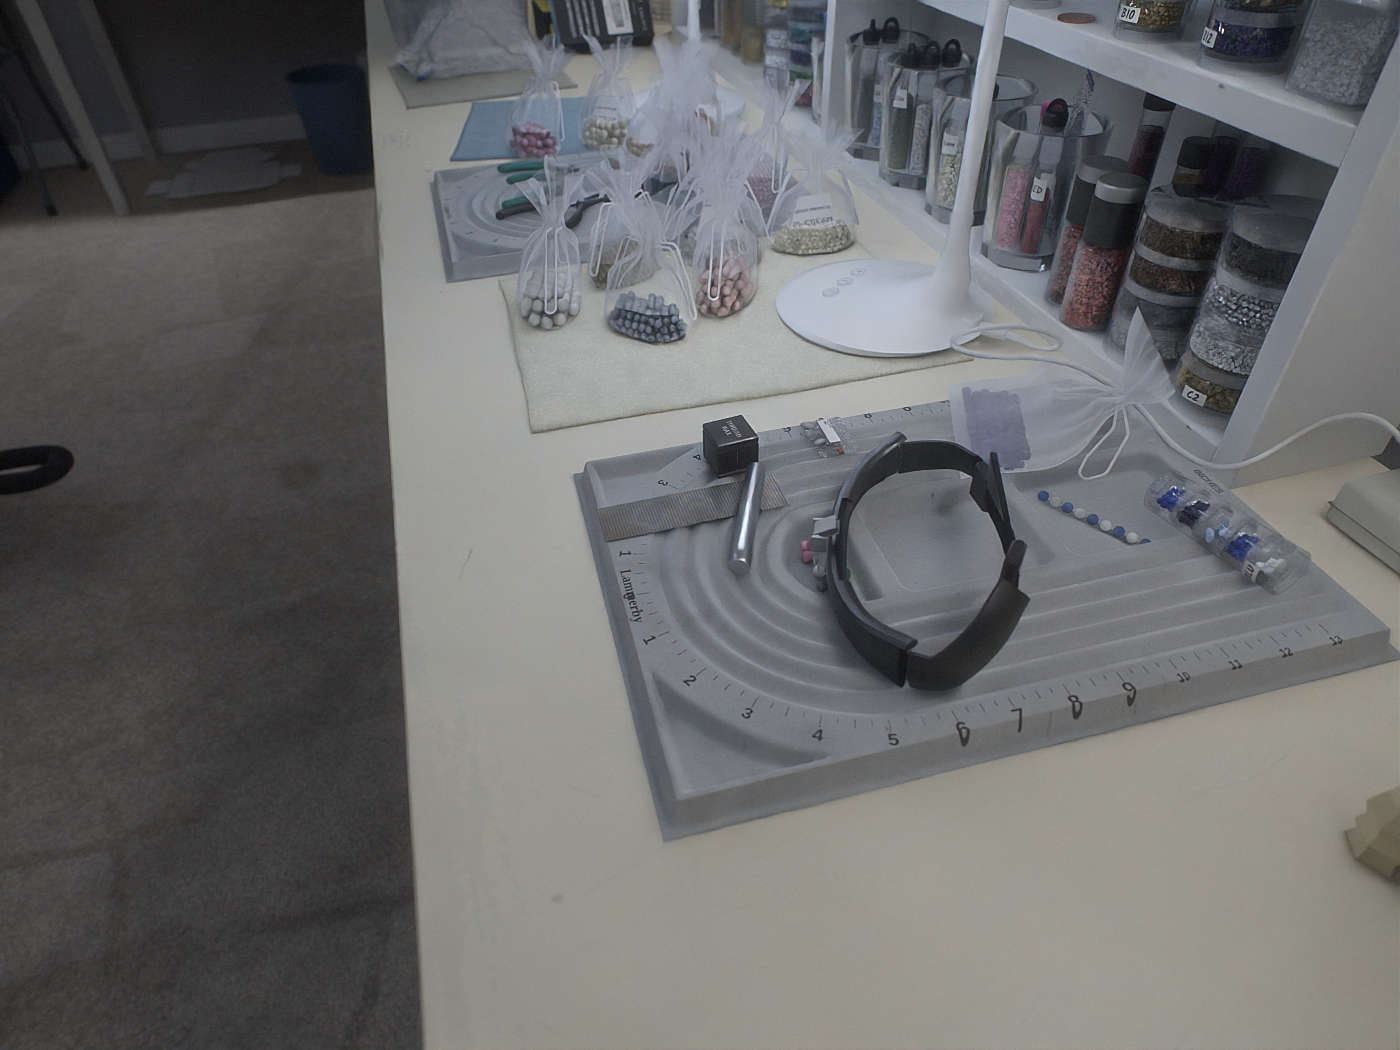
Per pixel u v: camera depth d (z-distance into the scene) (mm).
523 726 381
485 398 582
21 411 1973
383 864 1128
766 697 372
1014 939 307
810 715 364
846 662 390
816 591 433
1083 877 323
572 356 614
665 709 380
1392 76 362
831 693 373
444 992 299
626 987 298
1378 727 369
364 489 1722
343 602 1488
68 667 1395
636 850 336
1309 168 516
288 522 1652
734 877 327
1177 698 377
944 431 519
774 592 424
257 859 1138
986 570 440
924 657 358
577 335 637
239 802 1202
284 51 3231
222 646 1420
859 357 602
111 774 1242
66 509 1700
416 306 685
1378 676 389
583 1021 291
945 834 338
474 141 978
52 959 1048
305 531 1631
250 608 1483
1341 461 501
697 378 587
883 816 344
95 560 1586
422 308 682
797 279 681
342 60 3300
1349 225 392
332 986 1016
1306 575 419
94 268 2547
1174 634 393
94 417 1945
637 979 300
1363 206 385
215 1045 972
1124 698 369
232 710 1321
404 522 487
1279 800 345
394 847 1145
